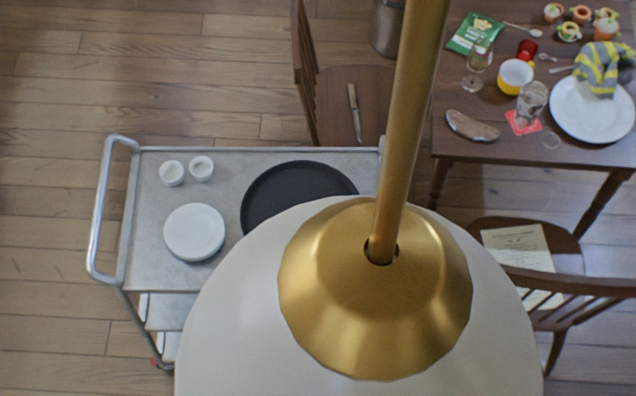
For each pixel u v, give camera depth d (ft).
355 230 1.140
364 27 11.885
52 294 9.754
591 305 9.669
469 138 8.009
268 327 1.258
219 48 11.688
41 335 9.492
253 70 11.483
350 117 9.281
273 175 7.391
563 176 10.583
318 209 1.410
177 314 7.827
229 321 1.367
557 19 8.740
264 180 7.364
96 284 9.819
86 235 10.157
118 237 10.142
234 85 11.348
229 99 11.225
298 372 1.216
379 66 9.657
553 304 8.108
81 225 10.229
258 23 11.928
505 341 1.341
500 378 1.318
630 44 8.647
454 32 8.736
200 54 11.632
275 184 7.342
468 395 1.251
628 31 8.739
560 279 6.506
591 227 10.201
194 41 11.755
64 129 10.975
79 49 11.683
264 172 7.340
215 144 10.847
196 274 6.906
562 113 8.120
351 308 1.099
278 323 1.238
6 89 11.320
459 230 1.519
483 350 1.268
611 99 8.206
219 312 1.422
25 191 10.483
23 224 10.238
